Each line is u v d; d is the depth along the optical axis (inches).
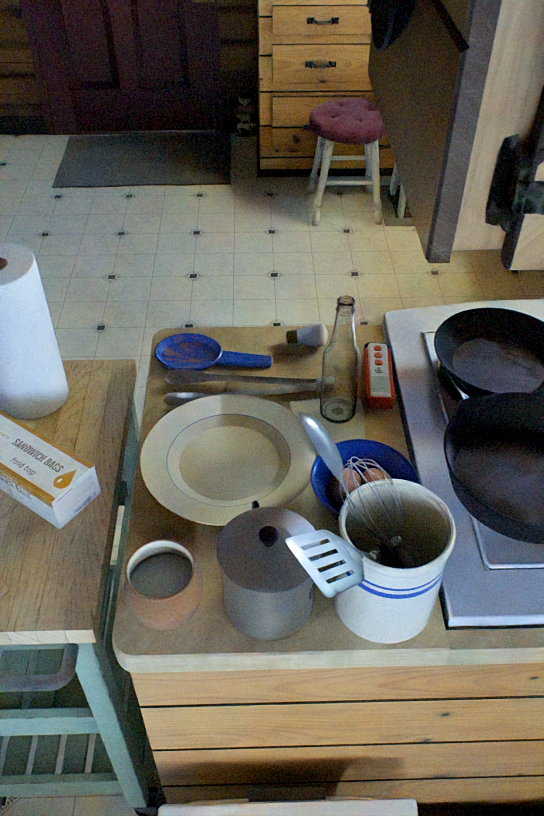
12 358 47.56
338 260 125.27
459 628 38.25
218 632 37.58
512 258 22.23
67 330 111.73
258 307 115.95
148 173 146.22
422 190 22.99
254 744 44.71
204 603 38.74
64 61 148.14
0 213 135.60
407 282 120.85
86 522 45.31
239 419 47.54
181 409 47.60
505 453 44.13
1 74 150.45
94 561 43.33
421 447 45.78
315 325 52.33
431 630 37.71
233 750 45.26
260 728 43.11
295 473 44.04
